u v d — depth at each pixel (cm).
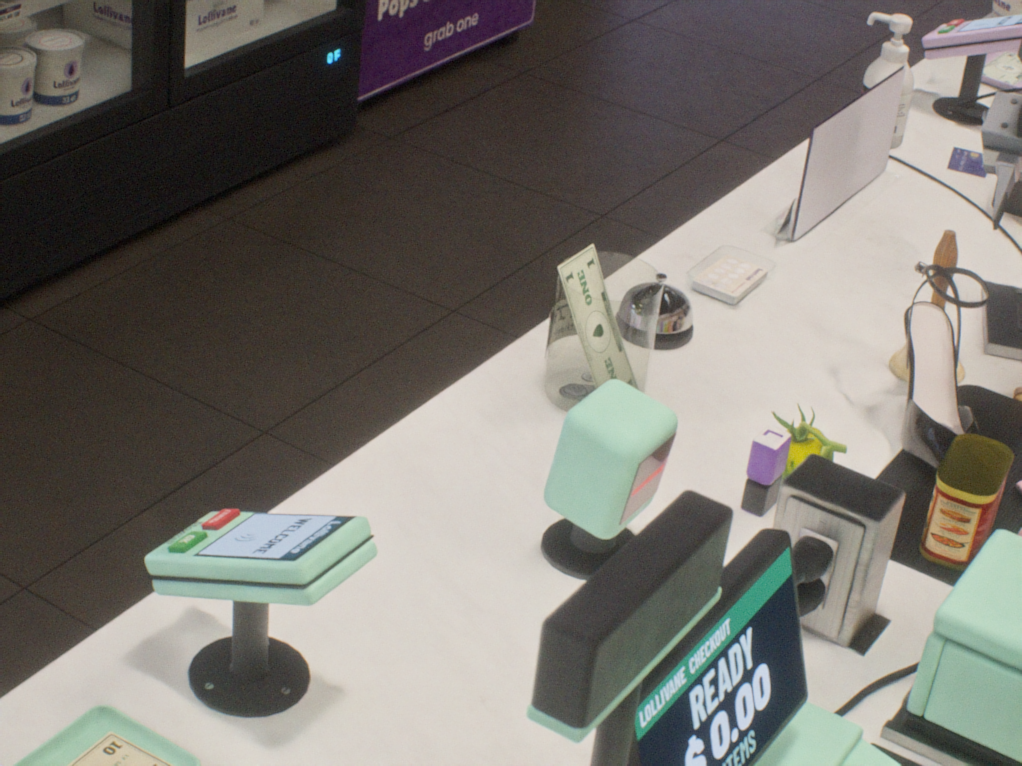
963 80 256.3
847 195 227.0
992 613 136.5
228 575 131.2
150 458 317.7
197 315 361.5
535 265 393.9
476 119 458.3
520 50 502.6
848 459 176.9
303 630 146.8
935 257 186.6
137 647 142.8
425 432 173.6
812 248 215.9
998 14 291.3
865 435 181.0
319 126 423.6
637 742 106.2
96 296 364.0
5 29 367.3
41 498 304.2
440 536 159.7
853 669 149.4
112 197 369.1
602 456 149.8
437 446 171.8
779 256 213.1
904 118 242.5
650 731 107.3
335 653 144.8
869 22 240.1
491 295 380.5
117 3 393.3
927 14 568.5
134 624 145.2
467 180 427.1
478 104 466.7
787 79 505.0
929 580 161.0
